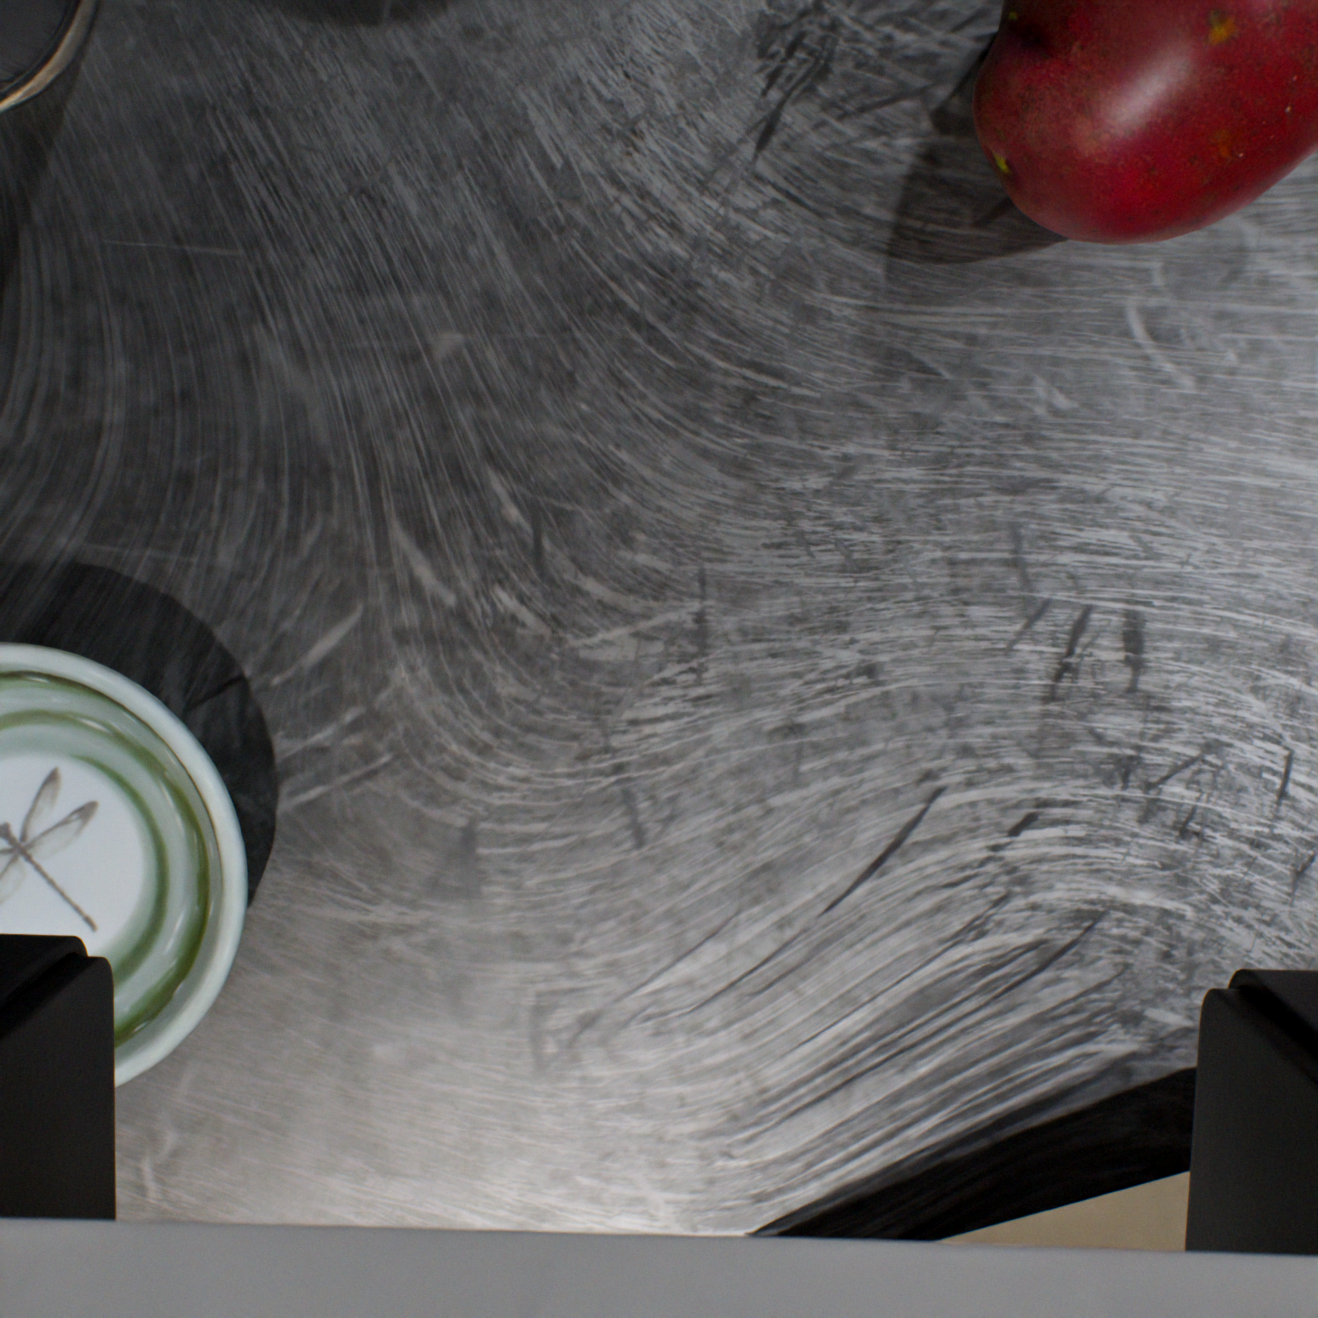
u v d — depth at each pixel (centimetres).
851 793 35.6
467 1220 36.7
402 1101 36.4
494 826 35.7
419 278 34.4
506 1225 36.7
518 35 33.9
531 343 34.6
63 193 34.3
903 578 35.1
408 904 35.9
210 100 34.1
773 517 34.9
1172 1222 33.4
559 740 35.5
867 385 34.6
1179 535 34.9
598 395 34.7
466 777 35.6
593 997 36.1
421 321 34.5
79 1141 10.6
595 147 34.1
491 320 34.5
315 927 36.0
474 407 34.7
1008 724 35.4
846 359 34.5
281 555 35.1
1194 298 34.3
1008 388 34.6
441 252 34.4
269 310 34.5
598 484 34.9
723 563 35.0
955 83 33.9
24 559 35.2
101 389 34.8
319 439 34.8
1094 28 27.9
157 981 34.9
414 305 34.5
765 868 35.8
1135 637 35.1
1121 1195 33.7
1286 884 35.7
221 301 34.5
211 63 34.0
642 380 34.6
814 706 35.4
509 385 34.7
